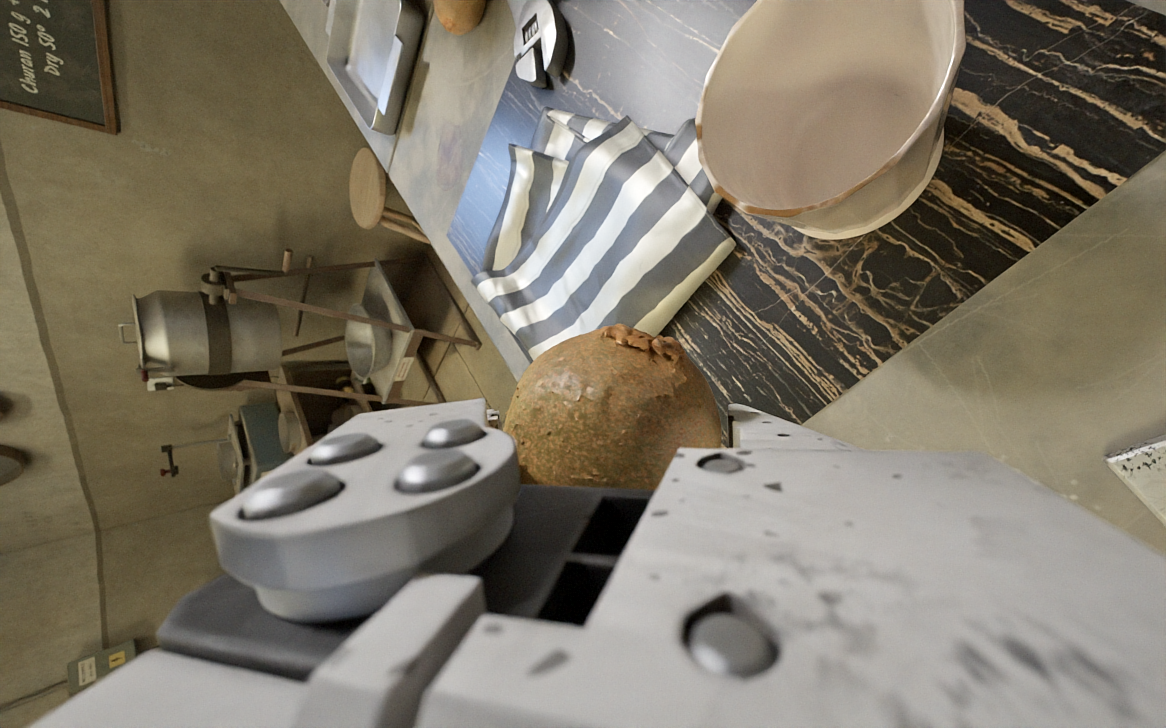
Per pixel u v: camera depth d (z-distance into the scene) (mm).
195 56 1224
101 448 2012
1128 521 164
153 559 2441
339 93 641
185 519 2641
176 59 1208
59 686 1963
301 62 1363
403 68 481
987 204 182
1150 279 156
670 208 261
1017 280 179
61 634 2083
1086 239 165
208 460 2454
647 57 285
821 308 228
